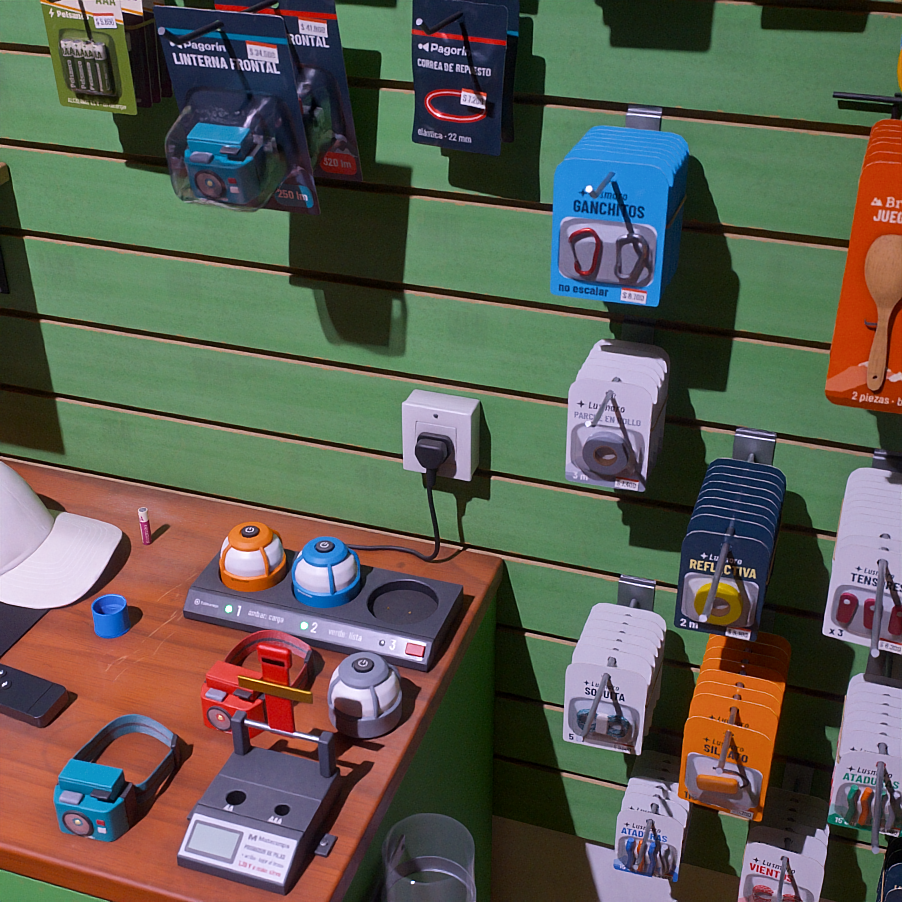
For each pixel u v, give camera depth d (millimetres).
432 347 1347
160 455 1540
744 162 1151
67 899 1123
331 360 1396
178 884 1074
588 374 1203
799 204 1154
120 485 1569
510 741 1589
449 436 1351
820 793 1475
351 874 1108
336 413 1428
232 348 1445
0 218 1443
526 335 1305
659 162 1073
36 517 1411
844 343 1054
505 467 1392
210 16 1064
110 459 1569
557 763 1582
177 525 1500
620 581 1416
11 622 1351
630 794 1436
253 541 1346
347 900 1130
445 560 1443
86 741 1212
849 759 1208
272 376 1431
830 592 1163
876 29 1063
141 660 1306
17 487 1408
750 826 1418
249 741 1158
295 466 1483
